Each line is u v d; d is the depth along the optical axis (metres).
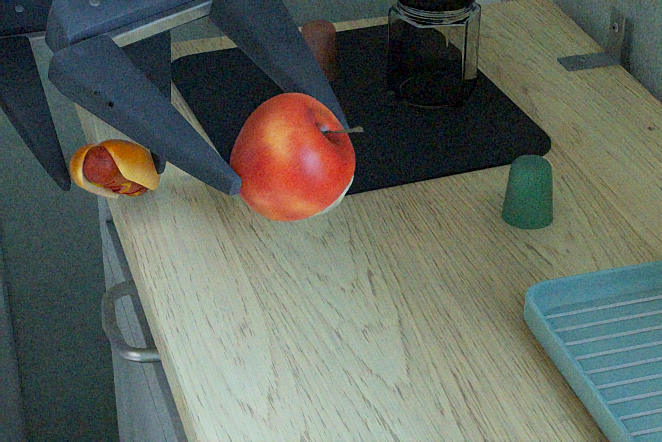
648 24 1.250
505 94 1.219
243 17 0.809
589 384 0.861
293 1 1.750
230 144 1.144
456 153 1.133
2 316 1.836
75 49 0.759
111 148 0.932
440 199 1.080
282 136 0.723
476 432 0.857
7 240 1.801
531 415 0.870
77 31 0.767
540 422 0.865
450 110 1.194
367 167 1.114
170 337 0.934
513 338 0.935
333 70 1.255
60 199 1.794
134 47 1.011
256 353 0.920
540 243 1.030
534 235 1.039
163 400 1.108
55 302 1.867
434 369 0.907
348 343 0.930
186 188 1.092
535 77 1.252
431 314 0.957
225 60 1.271
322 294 0.976
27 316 1.866
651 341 0.923
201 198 1.080
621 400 0.872
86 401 1.962
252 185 0.732
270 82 1.235
